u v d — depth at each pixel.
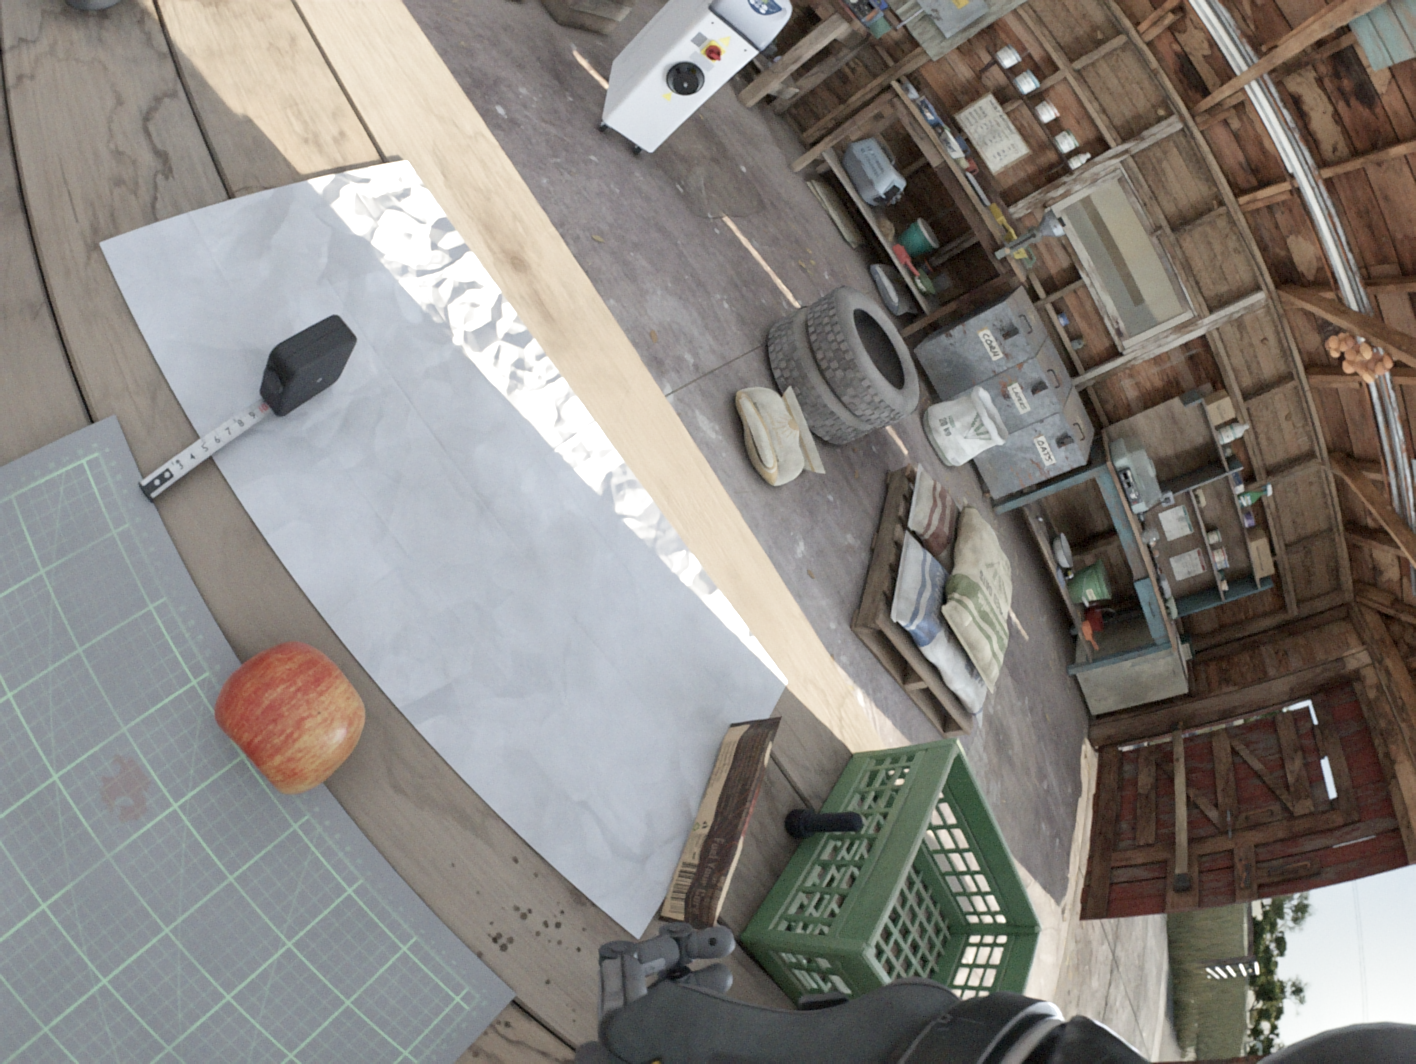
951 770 0.578
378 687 0.348
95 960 0.170
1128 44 2.521
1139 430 3.539
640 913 0.410
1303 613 3.275
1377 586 2.780
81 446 0.250
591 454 0.537
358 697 0.283
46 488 0.230
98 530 0.249
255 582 0.314
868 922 0.405
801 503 2.189
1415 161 1.334
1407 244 1.620
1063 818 3.180
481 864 0.350
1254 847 2.410
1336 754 2.393
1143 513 3.510
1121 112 2.775
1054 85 2.912
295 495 0.347
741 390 2.111
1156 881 2.727
